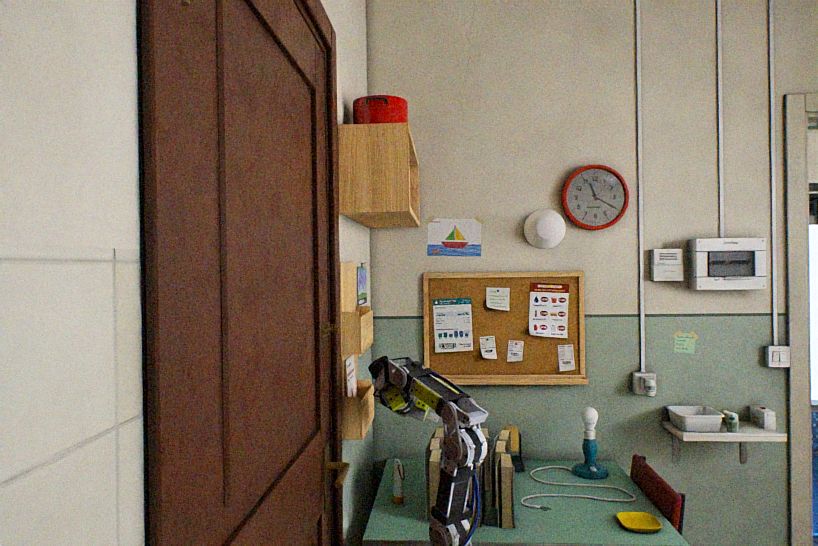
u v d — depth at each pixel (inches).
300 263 48.09
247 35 35.87
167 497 23.17
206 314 28.67
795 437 85.48
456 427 52.19
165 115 23.43
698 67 86.85
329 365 58.17
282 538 41.25
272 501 39.03
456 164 89.62
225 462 31.86
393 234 90.40
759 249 83.51
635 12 87.49
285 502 42.12
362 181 64.55
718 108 86.46
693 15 86.86
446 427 53.46
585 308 88.27
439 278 89.59
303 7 49.30
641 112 87.22
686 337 87.16
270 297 39.77
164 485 22.94
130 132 21.98
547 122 88.55
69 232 18.34
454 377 89.22
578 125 88.21
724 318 86.75
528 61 88.72
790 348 85.46
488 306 88.10
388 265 90.49
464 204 89.56
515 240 89.01
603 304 88.07
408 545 62.83
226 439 31.90
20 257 16.22
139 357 22.39
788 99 85.30
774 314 85.93
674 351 87.30
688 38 86.93
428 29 89.83
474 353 89.25
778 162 86.06
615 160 87.83
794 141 85.27
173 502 23.67
